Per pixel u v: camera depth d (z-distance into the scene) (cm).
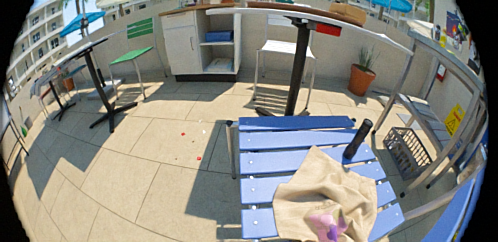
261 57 173.2
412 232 38.2
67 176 63.1
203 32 135.1
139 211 60.1
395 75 149.0
